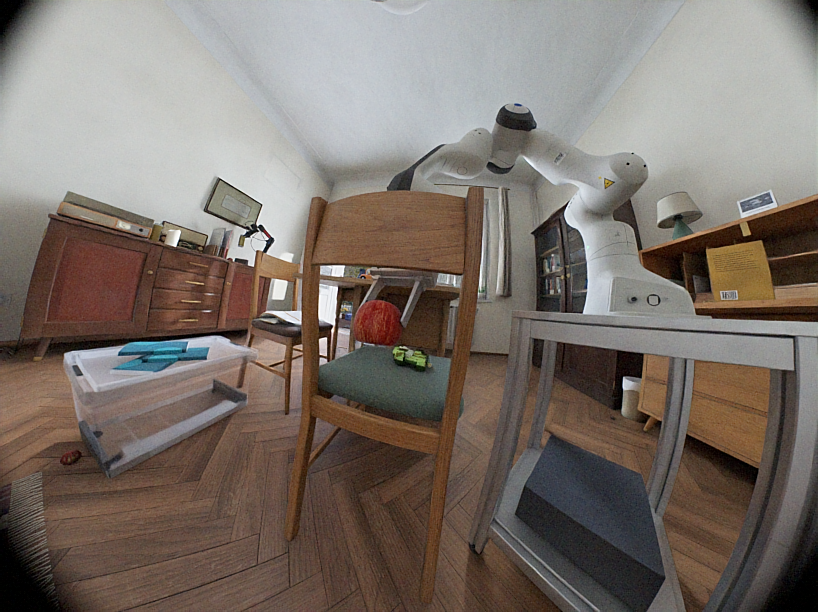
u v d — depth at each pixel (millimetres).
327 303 2715
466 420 775
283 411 624
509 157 406
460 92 1335
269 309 2051
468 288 245
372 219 265
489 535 202
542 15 574
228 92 950
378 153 2344
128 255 500
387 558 195
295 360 1231
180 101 646
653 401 472
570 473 239
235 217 1428
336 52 980
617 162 208
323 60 1035
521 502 223
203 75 702
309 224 303
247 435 428
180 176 844
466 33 811
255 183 1582
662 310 173
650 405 480
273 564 137
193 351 427
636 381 673
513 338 299
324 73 1159
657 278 187
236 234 1486
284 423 554
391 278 304
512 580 145
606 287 251
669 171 586
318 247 299
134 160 522
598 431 564
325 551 187
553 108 1243
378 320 201
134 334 553
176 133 713
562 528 152
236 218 1441
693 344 94
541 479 241
